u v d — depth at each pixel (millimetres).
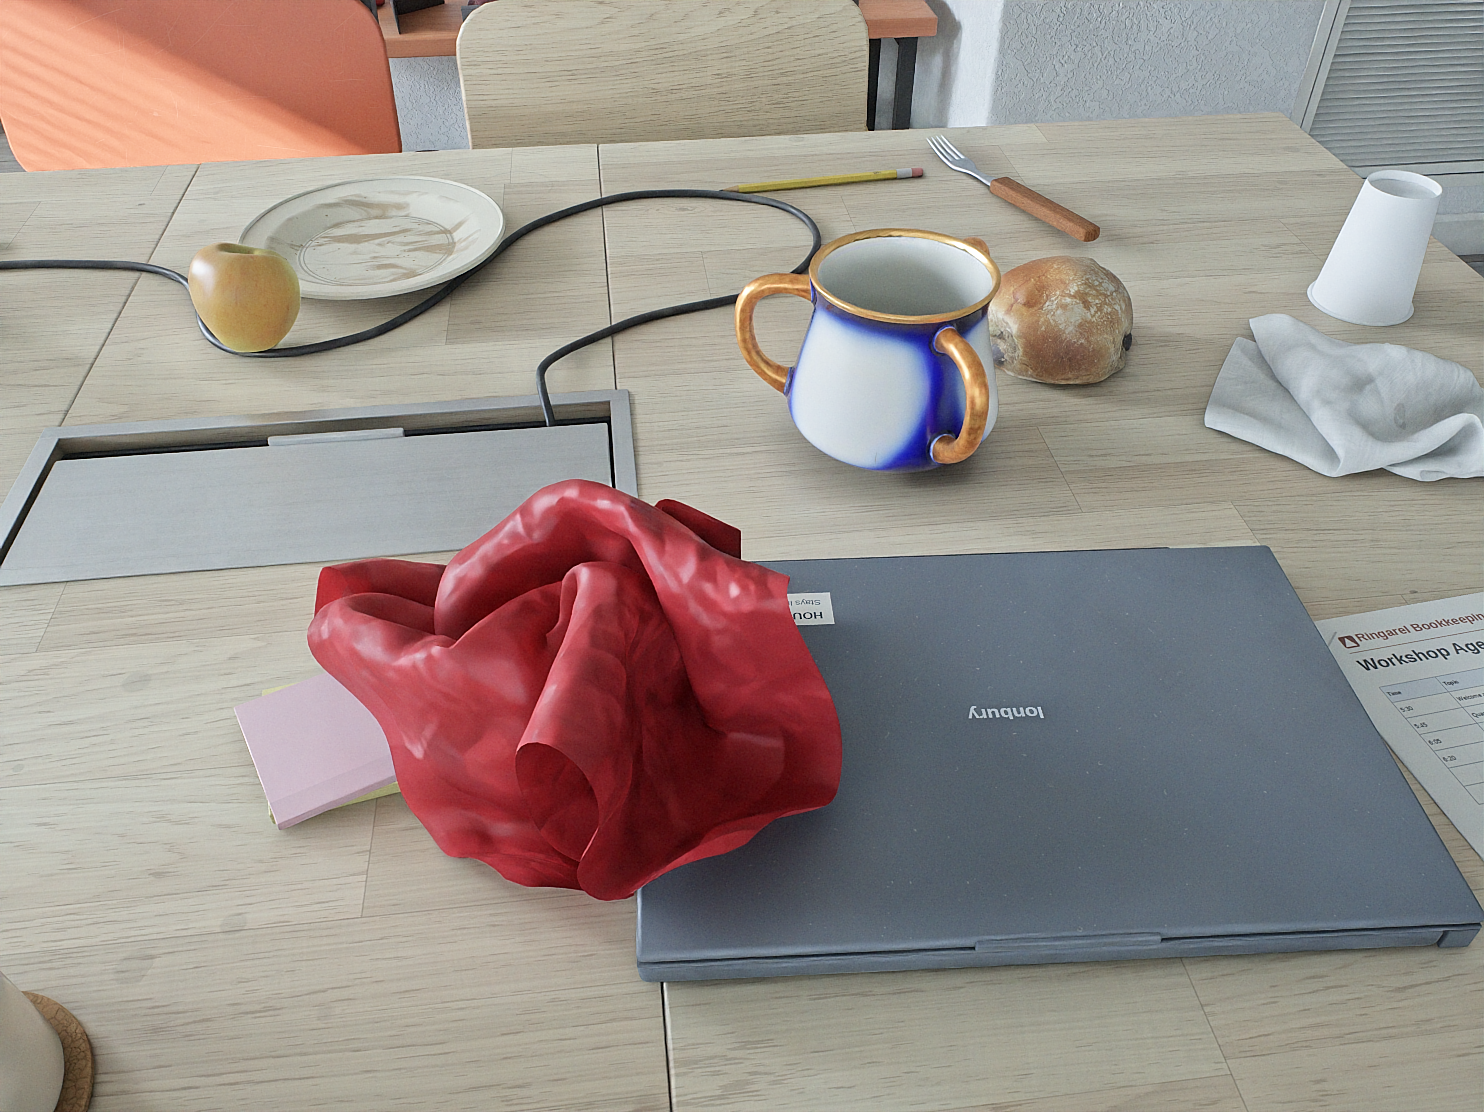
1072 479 689
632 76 1207
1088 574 593
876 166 1020
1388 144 2313
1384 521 661
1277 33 2135
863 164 1023
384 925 471
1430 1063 430
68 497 678
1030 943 441
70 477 692
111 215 949
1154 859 467
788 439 719
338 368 779
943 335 609
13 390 759
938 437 643
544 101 1206
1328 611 606
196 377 771
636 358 788
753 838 475
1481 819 508
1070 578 591
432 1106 418
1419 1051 433
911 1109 417
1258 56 2159
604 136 1235
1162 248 906
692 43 1200
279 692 549
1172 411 741
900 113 2352
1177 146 1052
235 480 690
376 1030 439
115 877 488
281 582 623
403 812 513
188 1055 432
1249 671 543
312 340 805
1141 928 445
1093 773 499
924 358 622
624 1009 445
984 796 490
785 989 451
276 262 753
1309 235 922
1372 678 570
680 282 866
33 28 1212
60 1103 414
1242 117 1103
